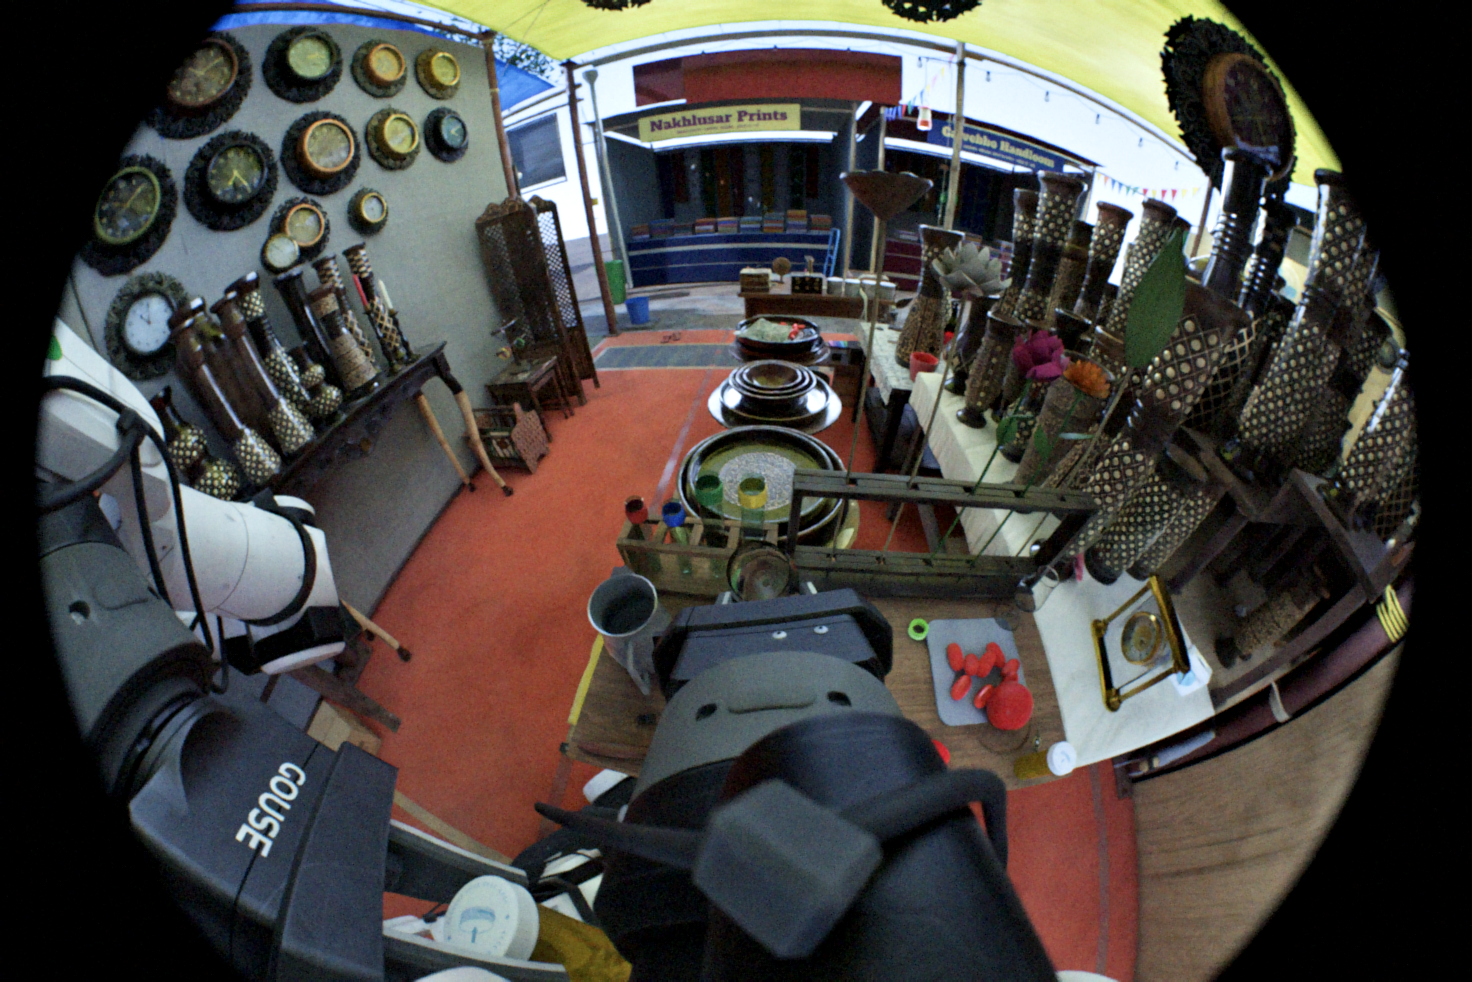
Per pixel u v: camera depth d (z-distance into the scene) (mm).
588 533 1600
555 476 1917
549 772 866
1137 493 415
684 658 138
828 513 768
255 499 136
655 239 4895
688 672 127
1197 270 403
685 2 1085
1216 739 303
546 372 2086
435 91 855
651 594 403
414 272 1263
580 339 2392
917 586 504
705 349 3107
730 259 4998
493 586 1389
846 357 2129
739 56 1700
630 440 2122
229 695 434
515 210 1516
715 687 92
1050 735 314
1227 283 246
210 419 407
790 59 1674
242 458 484
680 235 4913
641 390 2593
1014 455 767
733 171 5651
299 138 392
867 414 1842
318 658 159
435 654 1135
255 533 101
